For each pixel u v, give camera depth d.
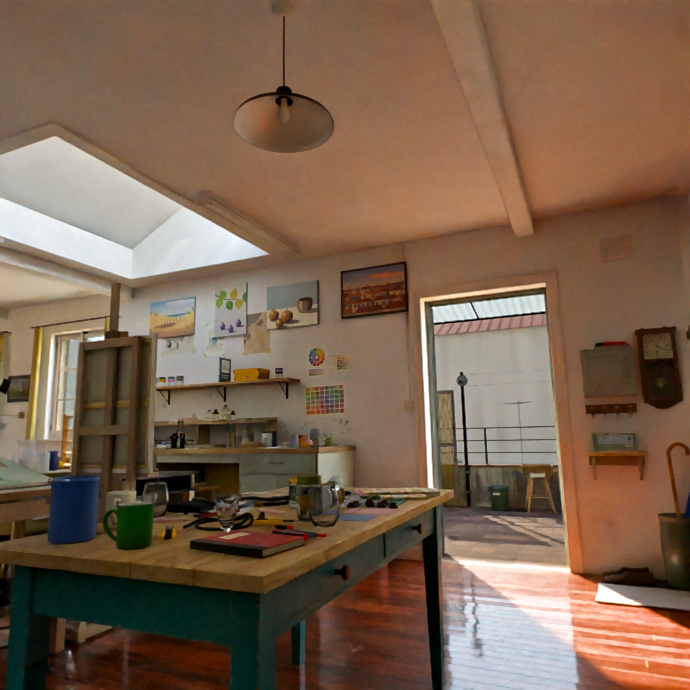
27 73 2.430
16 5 2.050
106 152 3.110
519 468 7.069
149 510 1.218
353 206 3.921
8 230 4.369
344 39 2.262
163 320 5.663
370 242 4.666
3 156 4.072
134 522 1.192
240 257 5.002
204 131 2.920
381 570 3.932
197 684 2.177
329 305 4.896
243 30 2.200
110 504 1.442
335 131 2.946
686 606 2.980
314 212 4.013
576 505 3.811
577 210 4.076
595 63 2.442
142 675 2.271
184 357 5.502
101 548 1.212
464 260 4.436
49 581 1.248
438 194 3.753
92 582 1.194
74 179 4.541
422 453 4.329
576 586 3.431
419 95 2.647
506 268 4.285
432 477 4.395
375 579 3.692
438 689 2.093
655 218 3.895
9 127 2.846
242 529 1.421
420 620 2.867
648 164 3.387
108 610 1.164
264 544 1.128
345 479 4.357
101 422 3.284
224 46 2.288
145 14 2.106
